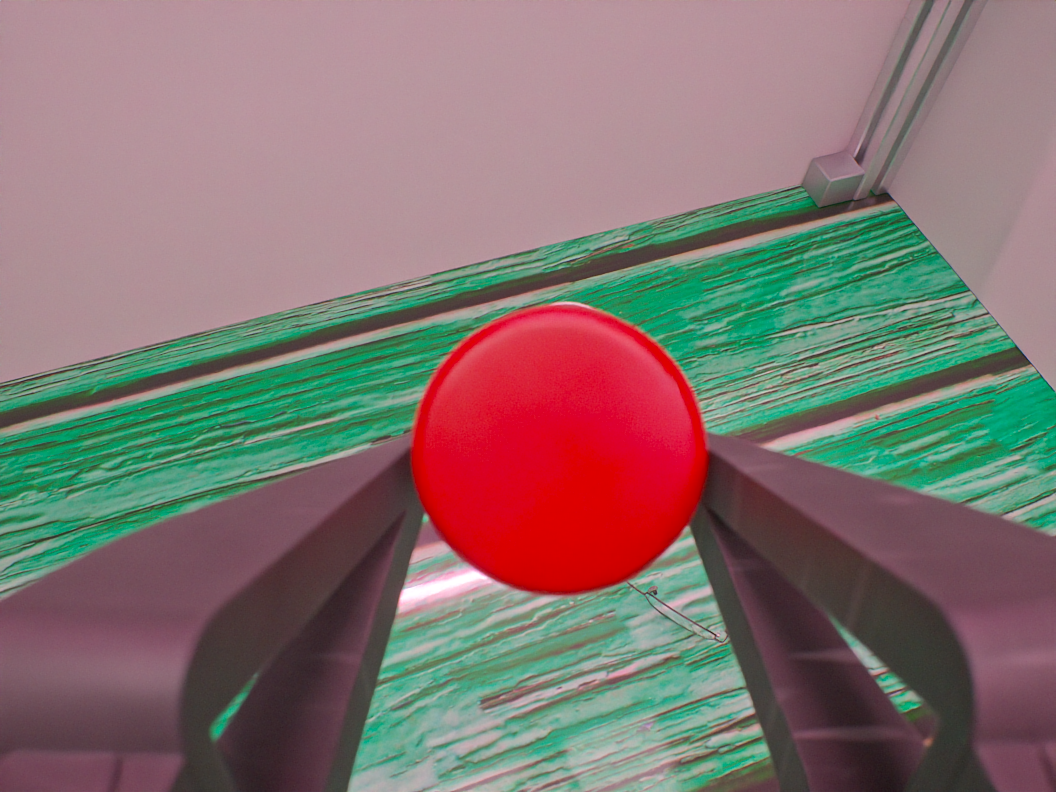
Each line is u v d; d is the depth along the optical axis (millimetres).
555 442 99
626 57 532
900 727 83
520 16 480
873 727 83
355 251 613
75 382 611
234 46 439
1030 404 573
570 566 101
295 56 456
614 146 602
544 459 99
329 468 99
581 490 99
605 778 439
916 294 638
